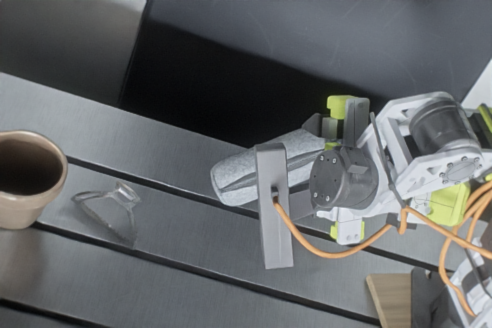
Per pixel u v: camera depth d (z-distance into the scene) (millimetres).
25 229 1160
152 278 1170
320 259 1277
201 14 1545
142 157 1300
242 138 1748
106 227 1187
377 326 1260
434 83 1593
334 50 1567
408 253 1336
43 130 1277
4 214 1111
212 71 1635
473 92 1626
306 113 1681
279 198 882
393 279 1277
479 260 1131
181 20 1560
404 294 1265
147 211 1239
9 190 1181
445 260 1350
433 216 898
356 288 1262
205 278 1195
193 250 1219
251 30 1557
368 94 1629
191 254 1214
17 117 1278
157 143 1327
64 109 1315
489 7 1465
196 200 1305
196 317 1152
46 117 1295
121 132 1320
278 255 899
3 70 1727
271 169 874
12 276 1110
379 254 1343
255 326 1170
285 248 897
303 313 1207
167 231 1227
